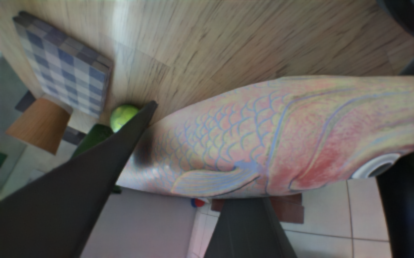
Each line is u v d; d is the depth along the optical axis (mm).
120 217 480
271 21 101
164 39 133
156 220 539
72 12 115
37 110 241
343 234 202
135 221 501
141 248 479
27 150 1806
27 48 137
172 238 545
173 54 146
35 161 1832
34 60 155
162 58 153
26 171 1731
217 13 105
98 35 136
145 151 56
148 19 117
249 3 94
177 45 136
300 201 174
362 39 91
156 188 64
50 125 254
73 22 124
